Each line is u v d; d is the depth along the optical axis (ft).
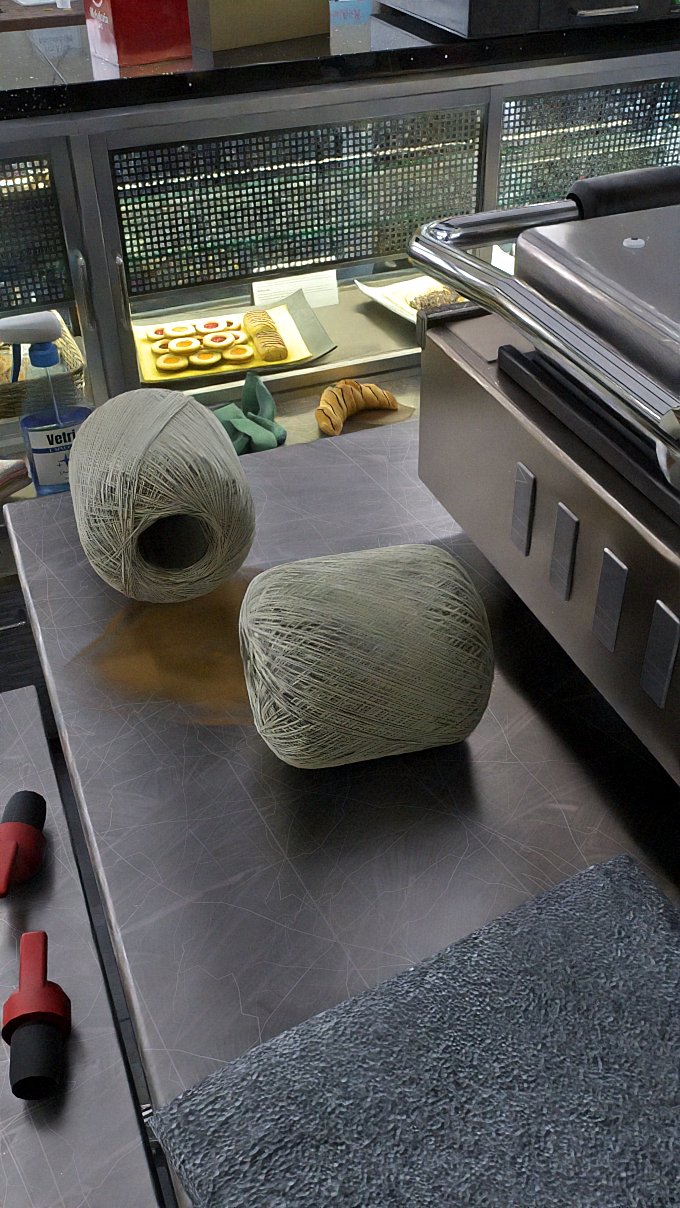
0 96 4.519
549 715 1.275
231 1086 0.891
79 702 1.308
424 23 5.426
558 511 1.178
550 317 1.106
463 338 1.370
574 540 1.162
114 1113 1.282
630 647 1.110
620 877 1.049
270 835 1.142
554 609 1.249
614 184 1.470
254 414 5.469
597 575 1.139
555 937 0.996
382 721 1.104
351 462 1.734
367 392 5.510
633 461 1.088
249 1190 0.836
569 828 1.142
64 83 4.591
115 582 1.373
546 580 1.251
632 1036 0.927
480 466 1.347
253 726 1.270
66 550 1.558
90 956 1.450
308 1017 0.978
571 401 1.187
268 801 1.179
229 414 5.336
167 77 4.706
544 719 1.270
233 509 1.351
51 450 4.838
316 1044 0.915
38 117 4.615
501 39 5.130
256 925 1.055
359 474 1.705
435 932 1.045
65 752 1.250
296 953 1.030
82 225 4.853
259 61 4.839
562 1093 0.891
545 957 0.980
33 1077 1.305
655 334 1.023
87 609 1.450
